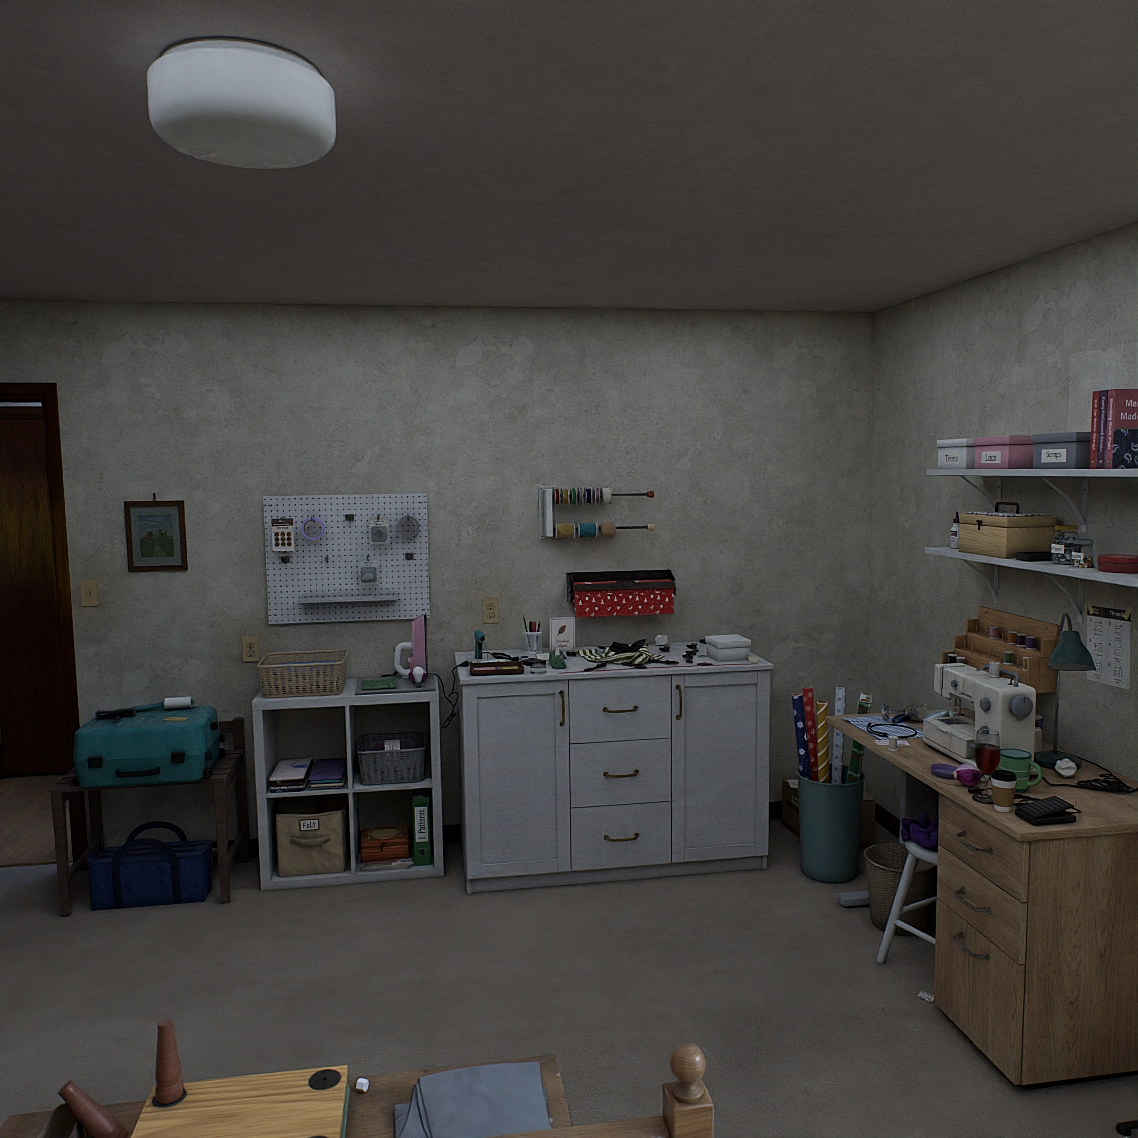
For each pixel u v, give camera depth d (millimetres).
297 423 4055
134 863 3698
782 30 1550
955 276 3601
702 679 3853
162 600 4038
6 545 5230
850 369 4428
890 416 4303
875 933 3443
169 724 3628
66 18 1478
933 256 3250
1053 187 2454
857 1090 2580
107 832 4096
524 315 4164
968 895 2737
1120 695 2931
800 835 3963
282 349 4016
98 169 2210
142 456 3969
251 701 4139
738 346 4332
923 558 4056
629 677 3802
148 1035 2875
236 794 4111
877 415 4424
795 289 3824
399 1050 2784
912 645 4168
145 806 4111
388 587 4164
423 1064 2717
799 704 3877
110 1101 2574
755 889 3814
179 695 4088
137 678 4053
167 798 4123
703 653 4130
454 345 4128
